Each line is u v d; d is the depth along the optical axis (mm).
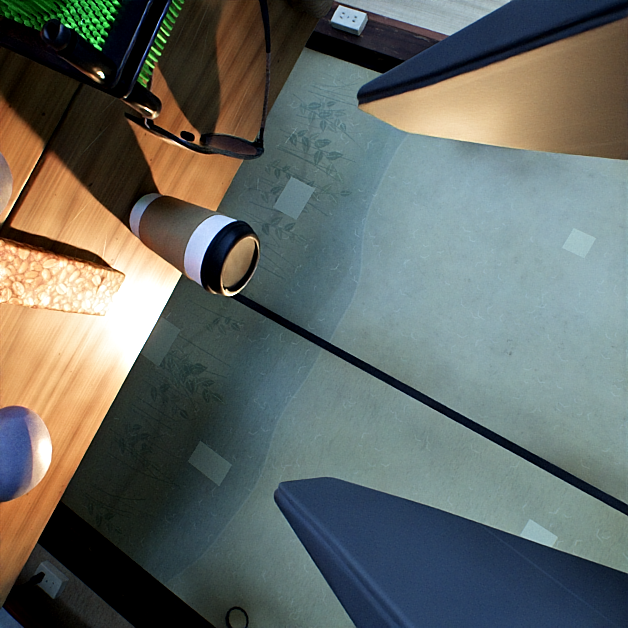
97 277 378
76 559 1338
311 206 1392
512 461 1126
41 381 396
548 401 1159
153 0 189
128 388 1408
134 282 440
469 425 1160
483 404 1194
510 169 1268
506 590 62
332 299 1333
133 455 1370
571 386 1152
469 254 1259
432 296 1266
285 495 74
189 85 389
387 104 67
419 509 78
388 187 1343
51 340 385
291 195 1413
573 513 1079
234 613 1237
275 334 1321
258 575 1230
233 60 421
